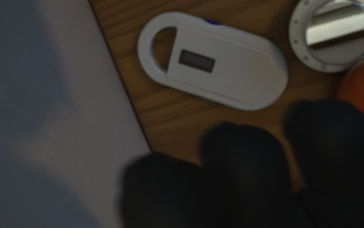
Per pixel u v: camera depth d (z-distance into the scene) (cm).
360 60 32.4
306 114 6.7
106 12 38.2
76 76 33.2
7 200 22.7
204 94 37.8
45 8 31.2
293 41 33.0
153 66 37.9
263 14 34.8
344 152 6.2
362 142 6.3
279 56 34.7
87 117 33.3
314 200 6.9
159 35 37.9
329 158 6.3
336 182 6.5
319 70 33.5
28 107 26.5
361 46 30.1
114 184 34.9
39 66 28.7
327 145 6.3
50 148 27.7
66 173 28.7
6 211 22.4
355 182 6.4
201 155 6.4
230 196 5.8
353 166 6.3
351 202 6.6
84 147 31.8
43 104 28.1
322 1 30.3
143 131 43.7
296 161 7.1
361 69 30.6
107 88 38.1
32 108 26.8
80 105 32.7
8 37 26.2
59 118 29.5
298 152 6.8
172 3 36.3
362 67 30.7
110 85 38.8
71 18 34.8
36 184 25.4
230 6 35.2
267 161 5.7
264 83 35.8
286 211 6.0
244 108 37.5
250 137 5.9
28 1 29.3
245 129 6.1
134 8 37.4
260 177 5.6
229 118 39.8
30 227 23.9
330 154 6.3
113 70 40.3
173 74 37.5
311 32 30.6
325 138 6.3
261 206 5.7
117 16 38.1
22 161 24.7
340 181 6.4
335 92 36.1
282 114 38.3
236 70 35.9
